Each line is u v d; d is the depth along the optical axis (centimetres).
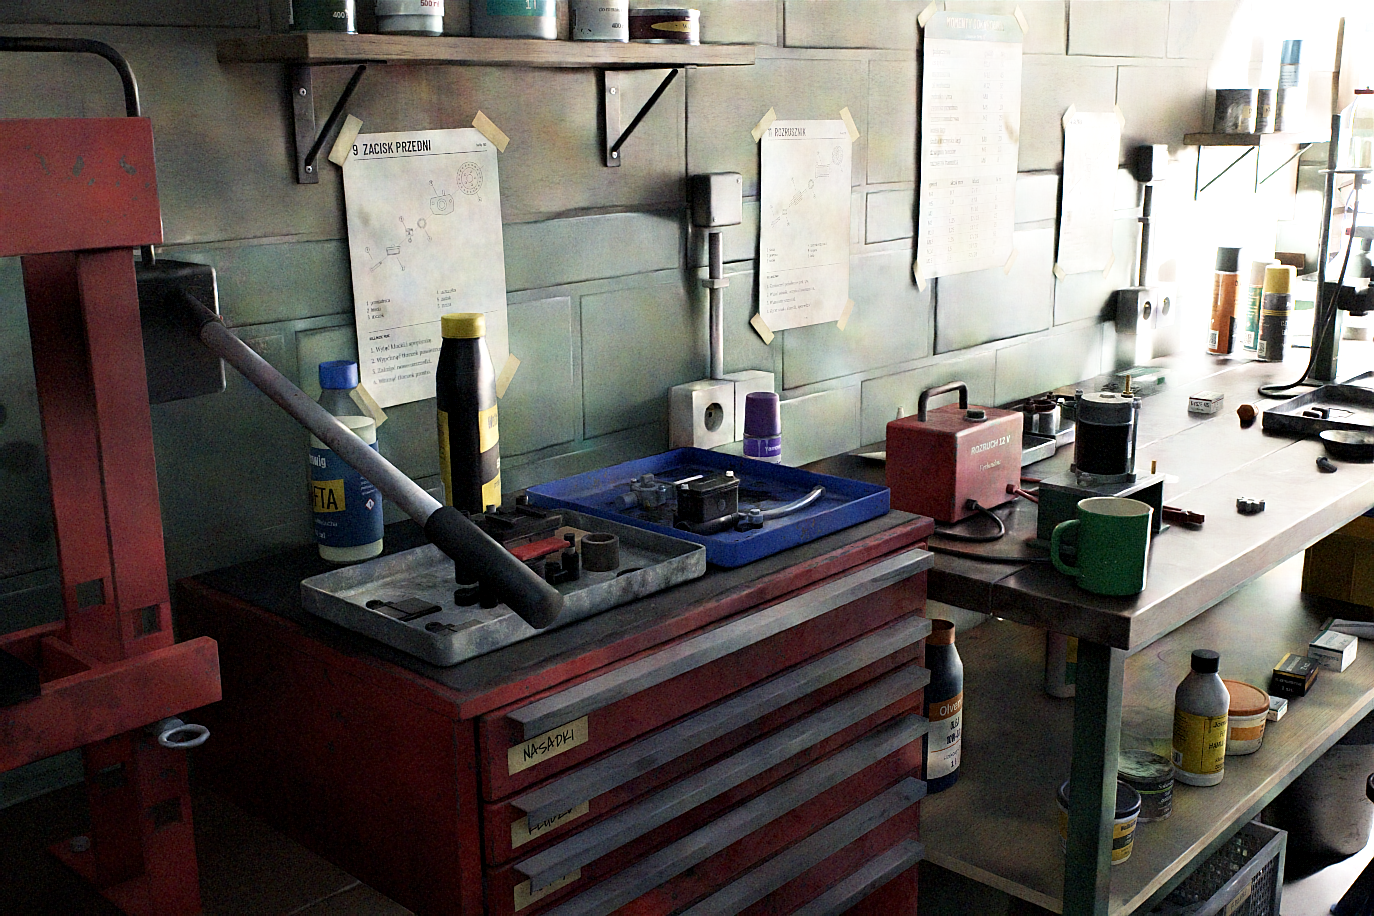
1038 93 252.2
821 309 215.1
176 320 105.3
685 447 182.3
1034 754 210.5
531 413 176.2
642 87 181.5
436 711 116.1
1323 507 192.1
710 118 191.5
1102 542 156.1
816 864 154.3
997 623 263.1
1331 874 271.8
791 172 204.8
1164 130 290.2
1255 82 319.4
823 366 218.5
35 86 127.1
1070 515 174.2
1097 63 266.1
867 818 156.1
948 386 191.3
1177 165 297.2
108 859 118.9
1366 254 317.9
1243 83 314.8
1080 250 271.1
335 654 125.1
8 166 94.8
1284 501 194.7
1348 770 271.2
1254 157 325.7
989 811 193.8
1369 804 275.6
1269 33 320.6
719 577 141.4
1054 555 158.7
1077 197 267.1
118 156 100.1
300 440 152.9
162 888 112.6
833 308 217.3
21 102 126.4
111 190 100.1
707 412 195.6
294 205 147.8
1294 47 314.2
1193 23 292.3
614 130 178.4
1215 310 303.2
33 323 107.5
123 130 100.1
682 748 130.7
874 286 225.0
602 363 183.9
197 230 140.3
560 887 125.1
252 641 134.9
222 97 140.1
